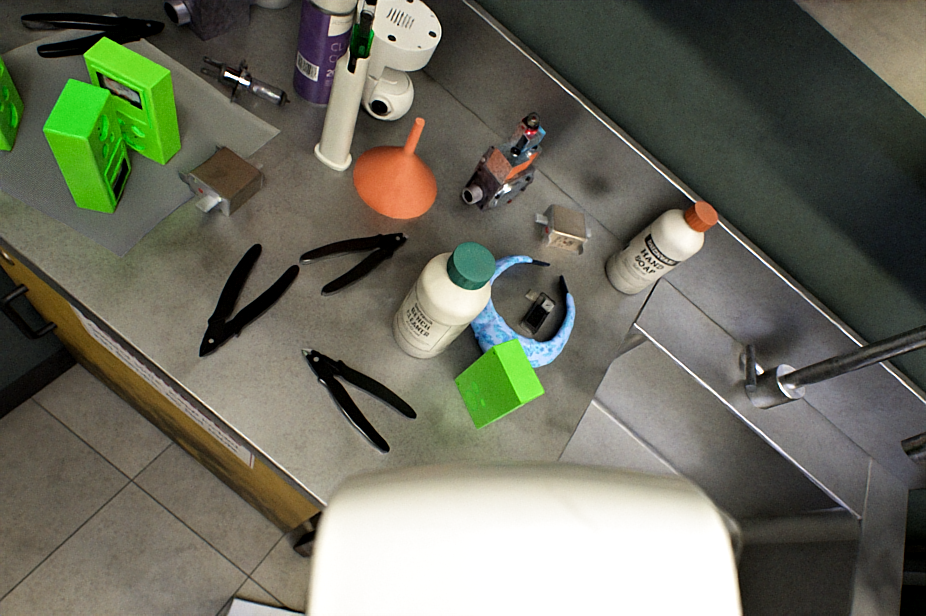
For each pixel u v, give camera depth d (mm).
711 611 73
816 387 709
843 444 726
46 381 1120
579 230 660
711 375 684
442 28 657
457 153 675
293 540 1190
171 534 1108
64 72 513
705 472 793
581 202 718
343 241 545
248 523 1170
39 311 874
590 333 634
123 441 1144
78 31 537
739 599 749
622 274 661
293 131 590
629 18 553
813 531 723
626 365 728
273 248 521
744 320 701
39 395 1121
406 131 657
